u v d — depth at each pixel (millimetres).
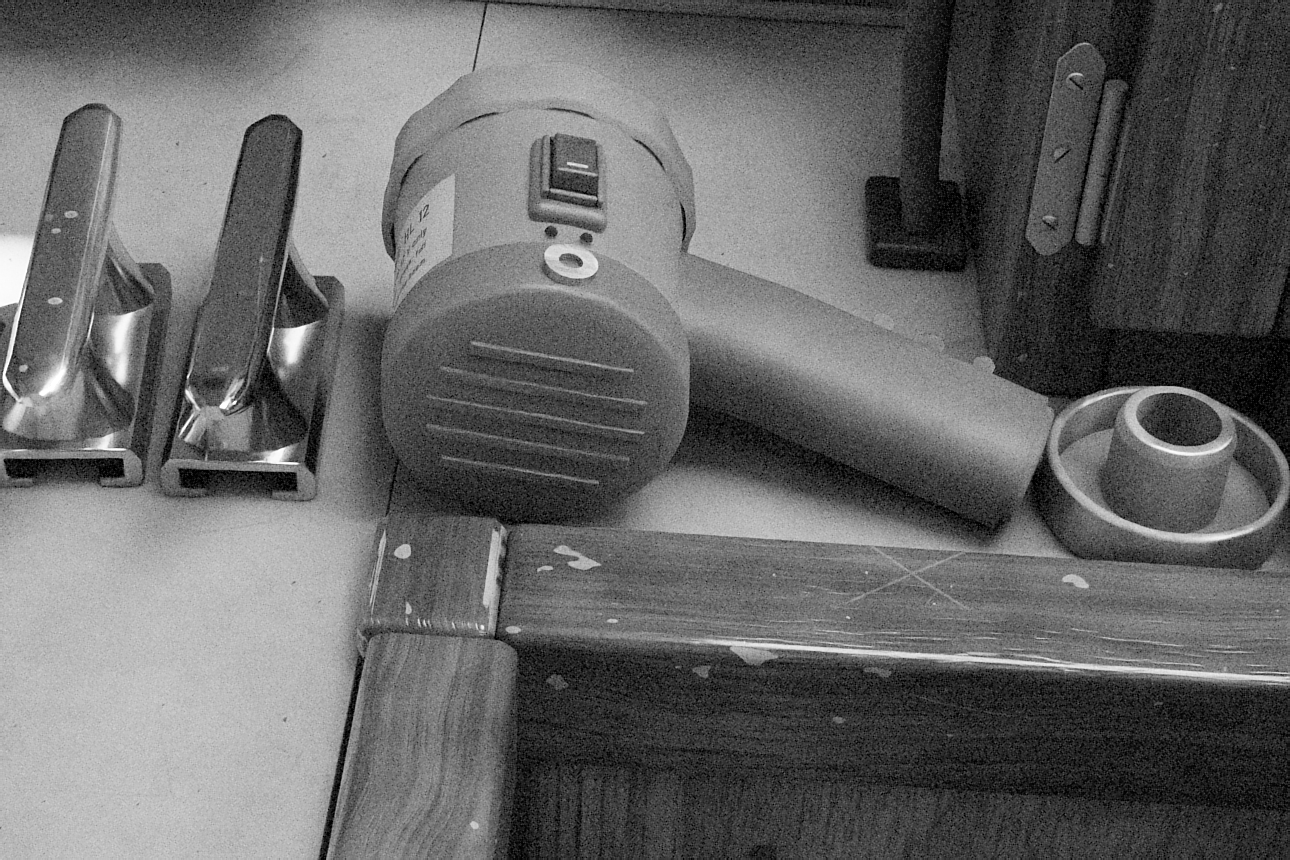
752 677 612
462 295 614
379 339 734
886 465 664
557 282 612
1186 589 633
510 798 611
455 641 603
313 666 619
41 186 793
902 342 677
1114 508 676
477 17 900
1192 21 621
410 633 608
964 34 844
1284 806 634
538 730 628
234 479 678
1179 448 655
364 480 680
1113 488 674
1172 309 680
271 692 611
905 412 656
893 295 766
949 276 776
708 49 889
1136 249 668
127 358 698
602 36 893
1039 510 684
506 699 591
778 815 675
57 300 647
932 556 638
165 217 782
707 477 688
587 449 644
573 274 612
